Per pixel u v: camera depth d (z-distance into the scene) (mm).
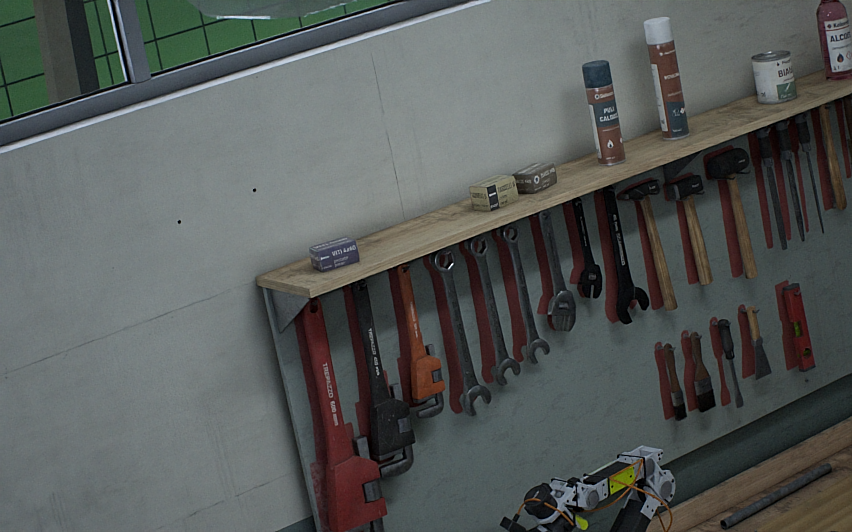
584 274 5098
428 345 4855
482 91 4964
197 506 4645
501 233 4955
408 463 4841
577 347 5172
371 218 4825
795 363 5615
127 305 4491
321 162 4731
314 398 4748
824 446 5723
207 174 4567
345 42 4762
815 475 5591
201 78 4618
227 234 4613
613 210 5132
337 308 4757
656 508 4949
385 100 4811
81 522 4482
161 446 4576
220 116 4570
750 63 5448
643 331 5290
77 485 4468
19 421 4373
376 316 4820
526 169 4930
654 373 5327
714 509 5508
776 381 5582
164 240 4525
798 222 5488
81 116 4462
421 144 4882
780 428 5662
